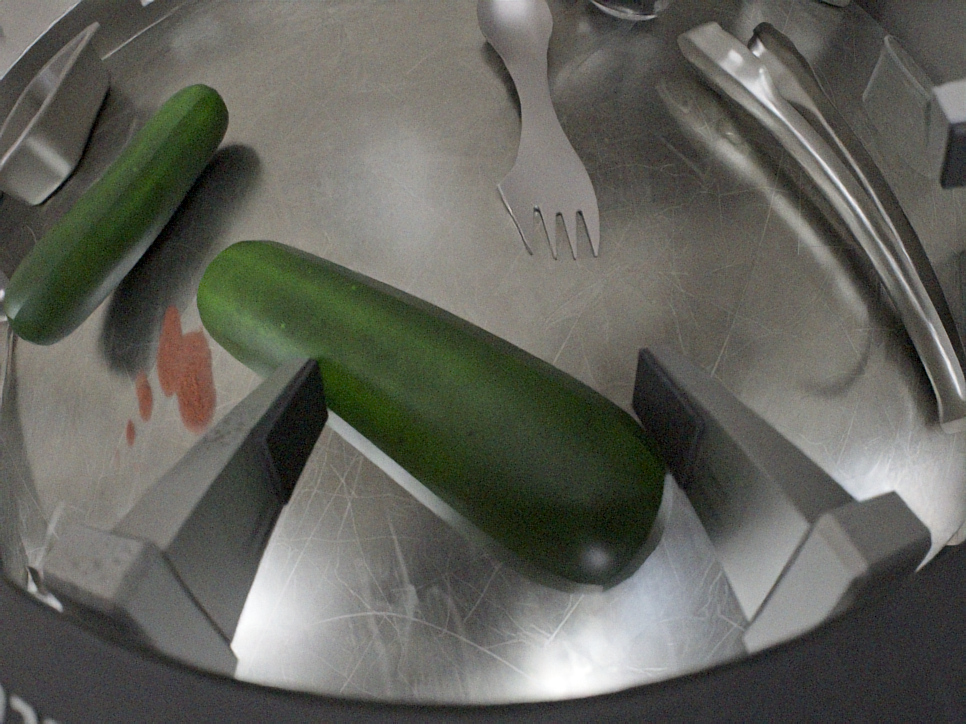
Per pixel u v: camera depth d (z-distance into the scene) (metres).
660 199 0.157
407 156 0.167
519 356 0.097
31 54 0.173
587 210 0.153
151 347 0.148
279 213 0.162
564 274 0.149
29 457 0.136
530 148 0.159
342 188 0.163
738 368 0.137
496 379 0.090
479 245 0.153
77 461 0.135
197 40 0.222
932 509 0.114
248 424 0.067
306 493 0.131
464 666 0.114
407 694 0.111
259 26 0.215
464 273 0.150
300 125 0.177
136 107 0.204
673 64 0.182
